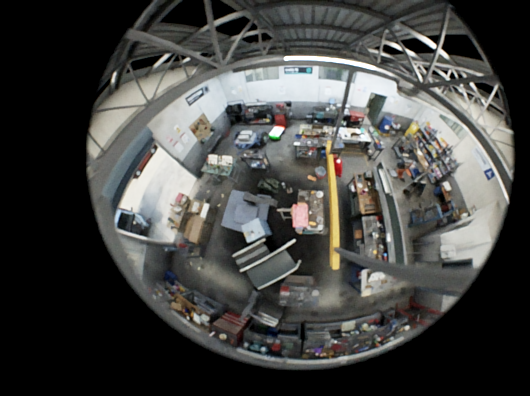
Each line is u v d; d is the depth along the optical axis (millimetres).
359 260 498
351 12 812
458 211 1533
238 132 4840
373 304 1127
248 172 4075
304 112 5848
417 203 2949
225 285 1550
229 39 1540
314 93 4934
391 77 805
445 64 818
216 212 3002
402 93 709
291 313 1225
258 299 1353
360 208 2410
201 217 2449
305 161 4404
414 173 3609
